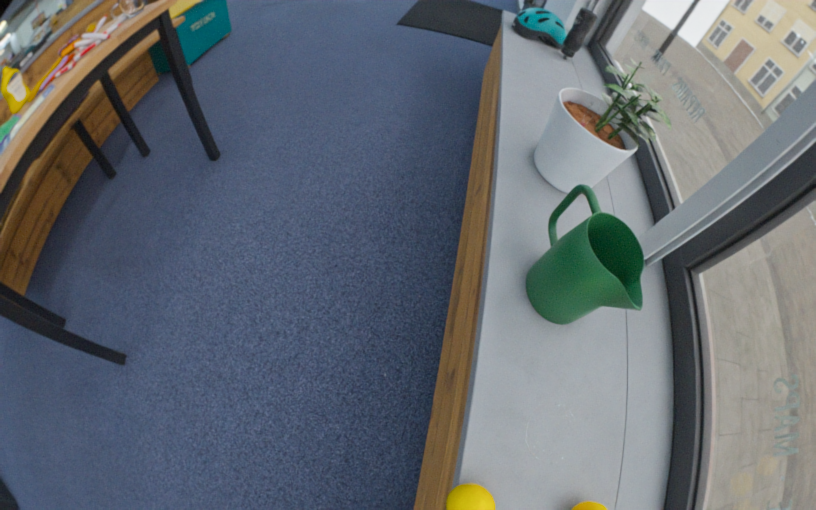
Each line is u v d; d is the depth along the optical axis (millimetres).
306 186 1052
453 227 1099
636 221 649
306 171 1075
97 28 227
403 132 1229
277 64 1309
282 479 723
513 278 521
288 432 774
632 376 502
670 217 509
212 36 1249
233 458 710
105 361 680
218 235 925
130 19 311
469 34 1750
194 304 832
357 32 1543
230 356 808
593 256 357
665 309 575
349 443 799
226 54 1313
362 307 940
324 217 1021
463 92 1423
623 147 523
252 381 800
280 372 827
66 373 602
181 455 668
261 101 1181
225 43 1366
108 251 801
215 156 1003
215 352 801
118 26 297
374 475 780
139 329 755
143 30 362
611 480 427
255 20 1524
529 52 885
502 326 487
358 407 838
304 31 1488
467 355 573
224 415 747
